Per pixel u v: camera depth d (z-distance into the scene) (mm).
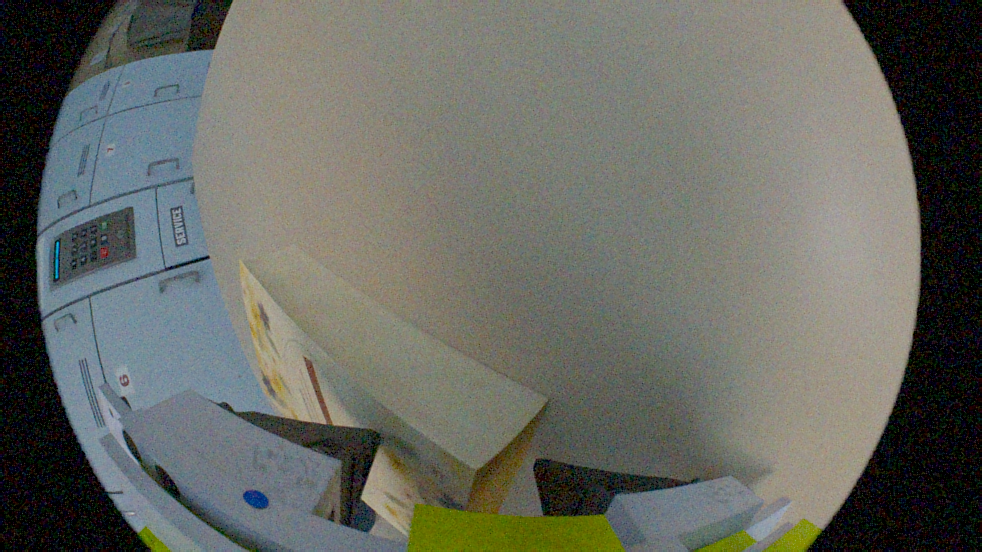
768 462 67
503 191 111
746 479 72
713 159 72
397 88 128
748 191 68
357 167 151
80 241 310
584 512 70
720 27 59
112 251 398
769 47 51
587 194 96
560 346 110
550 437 120
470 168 116
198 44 1501
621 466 104
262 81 208
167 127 644
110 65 765
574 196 98
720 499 50
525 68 97
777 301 67
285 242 213
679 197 80
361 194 152
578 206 98
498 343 125
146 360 380
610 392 103
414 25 117
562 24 86
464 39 106
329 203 170
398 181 137
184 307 505
